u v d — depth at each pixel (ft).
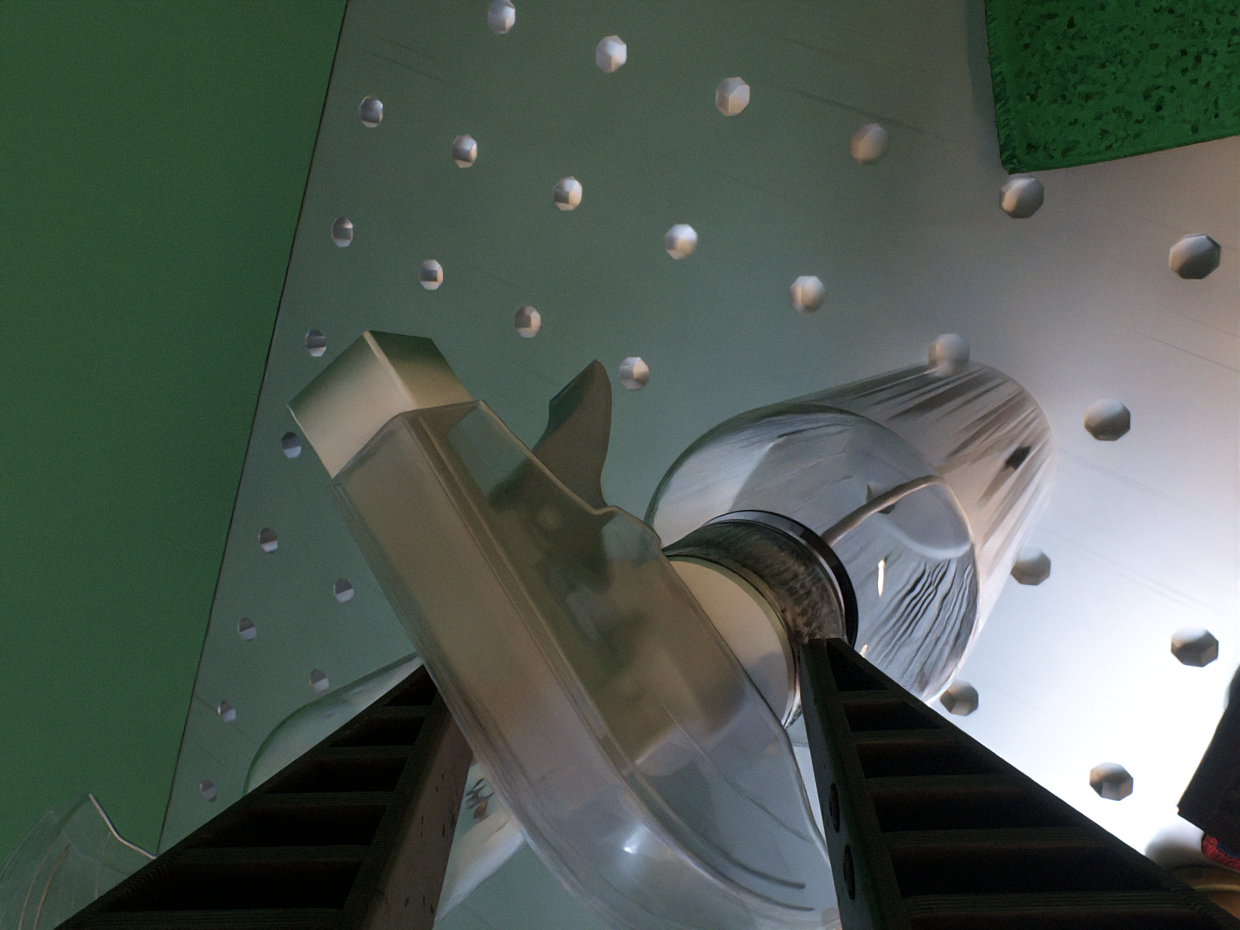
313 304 1.411
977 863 0.290
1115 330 0.939
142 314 1.251
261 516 1.527
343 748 0.354
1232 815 0.936
